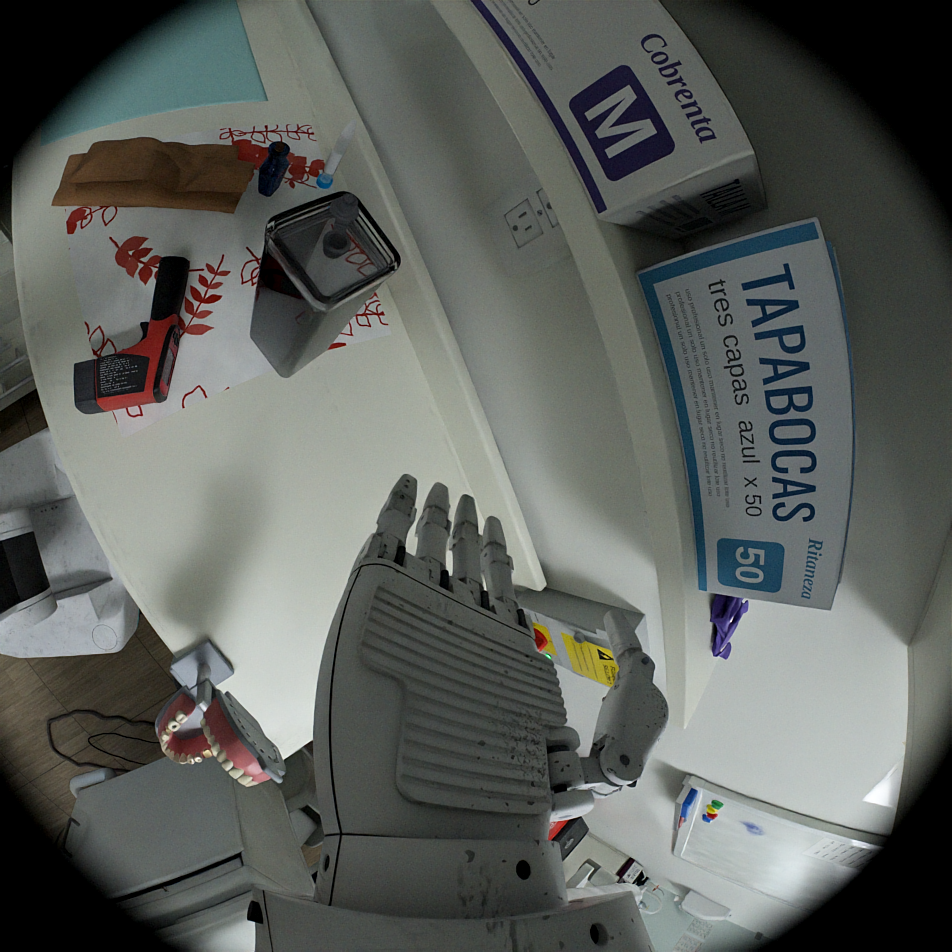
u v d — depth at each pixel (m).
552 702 0.094
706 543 0.168
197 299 0.284
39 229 0.148
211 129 0.249
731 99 0.108
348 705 0.064
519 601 0.539
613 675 0.423
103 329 0.223
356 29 0.230
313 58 0.267
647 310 0.139
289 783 0.874
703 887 0.731
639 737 0.088
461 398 0.427
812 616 0.224
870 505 0.160
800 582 0.129
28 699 0.459
